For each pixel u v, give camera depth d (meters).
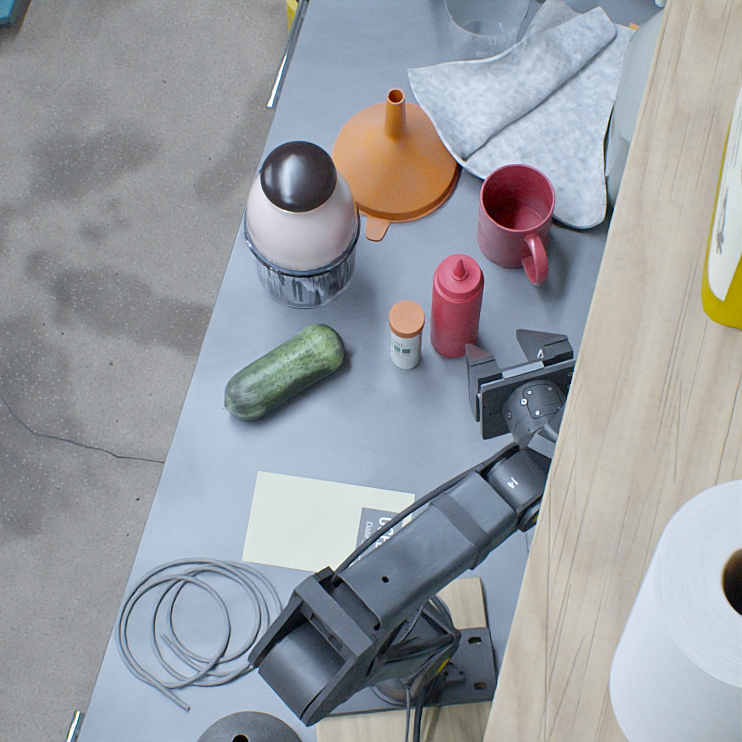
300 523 2.340
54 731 3.151
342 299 2.434
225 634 2.292
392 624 1.887
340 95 2.526
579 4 2.567
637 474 1.389
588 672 1.344
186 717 2.266
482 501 1.944
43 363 3.355
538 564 1.368
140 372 3.349
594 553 1.371
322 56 2.545
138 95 3.521
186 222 3.440
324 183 2.229
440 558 1.912
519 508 1.944
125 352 3.361
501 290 2.437
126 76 3.534
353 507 2.346
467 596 2.293
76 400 3.333
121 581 3.230
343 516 2.342
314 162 2.233
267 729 2.220
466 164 2.451
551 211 2.364
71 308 3.388
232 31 3.562
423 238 2.460
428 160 2.440
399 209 2.450
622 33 2.547
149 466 3.294
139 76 3.533
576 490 1.386
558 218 2.455
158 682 2.269
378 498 2.349
